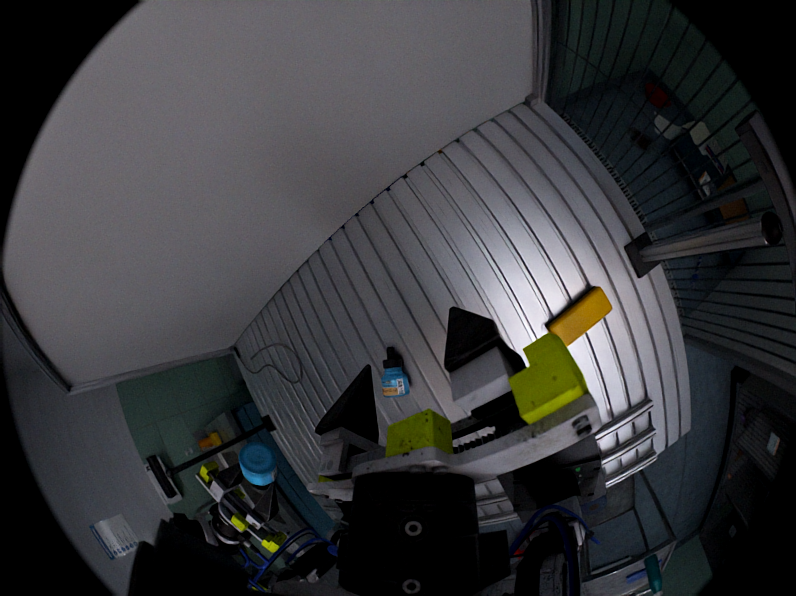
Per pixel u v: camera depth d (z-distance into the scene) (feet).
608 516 2.466
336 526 1.451
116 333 0.724
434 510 0.194
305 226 1.305
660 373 0.816
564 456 1.016
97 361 0.650
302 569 0.864
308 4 0.201
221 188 0.687
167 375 2.981
